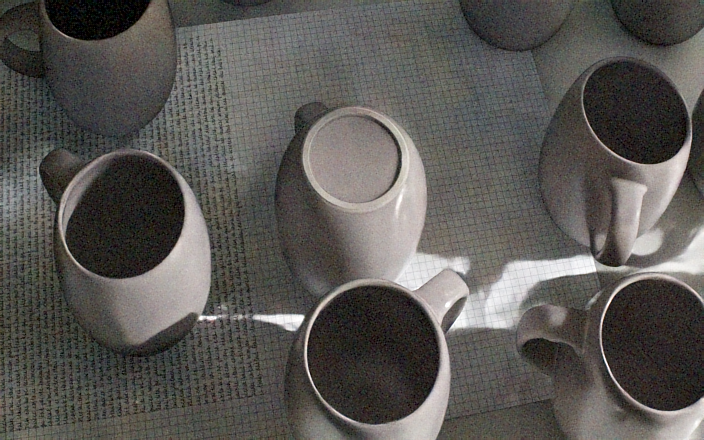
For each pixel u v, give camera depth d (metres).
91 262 0.603
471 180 0.667
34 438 0.566
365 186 0.544
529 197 0.664
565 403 0.544
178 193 0.575
